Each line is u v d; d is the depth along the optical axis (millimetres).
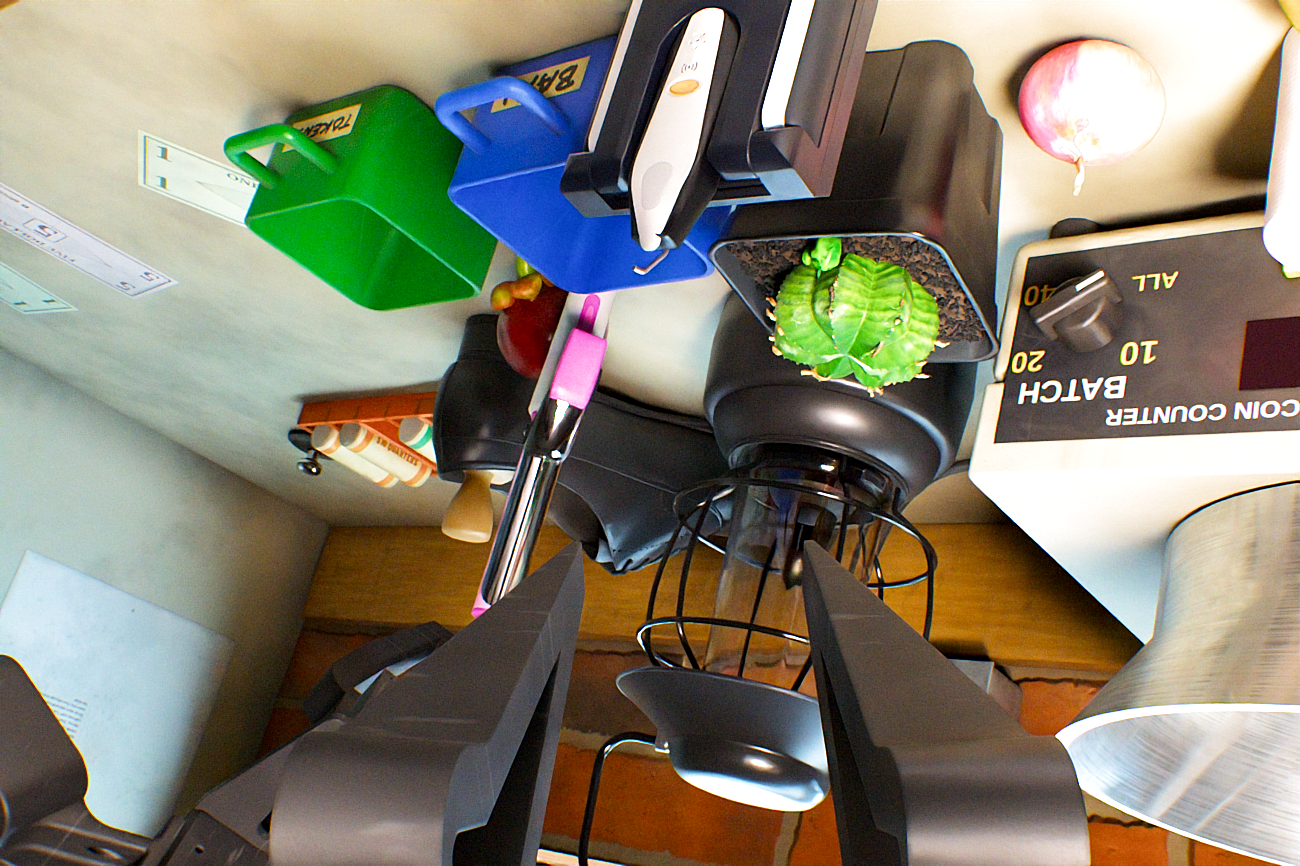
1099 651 857
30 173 838
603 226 663
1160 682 483
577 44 589
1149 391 540
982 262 531
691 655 655
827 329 513
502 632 202
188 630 1284
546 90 582
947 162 506
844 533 647
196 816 408
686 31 440
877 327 509
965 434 831
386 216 634
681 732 658
